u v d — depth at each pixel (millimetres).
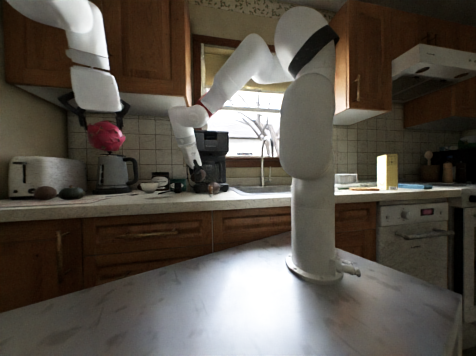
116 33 776
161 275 357
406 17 1102
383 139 1465
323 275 332
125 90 786
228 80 460
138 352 201
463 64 1012
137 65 796
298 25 324
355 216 736
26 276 508
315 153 267
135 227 570
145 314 256
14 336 224
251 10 1226
